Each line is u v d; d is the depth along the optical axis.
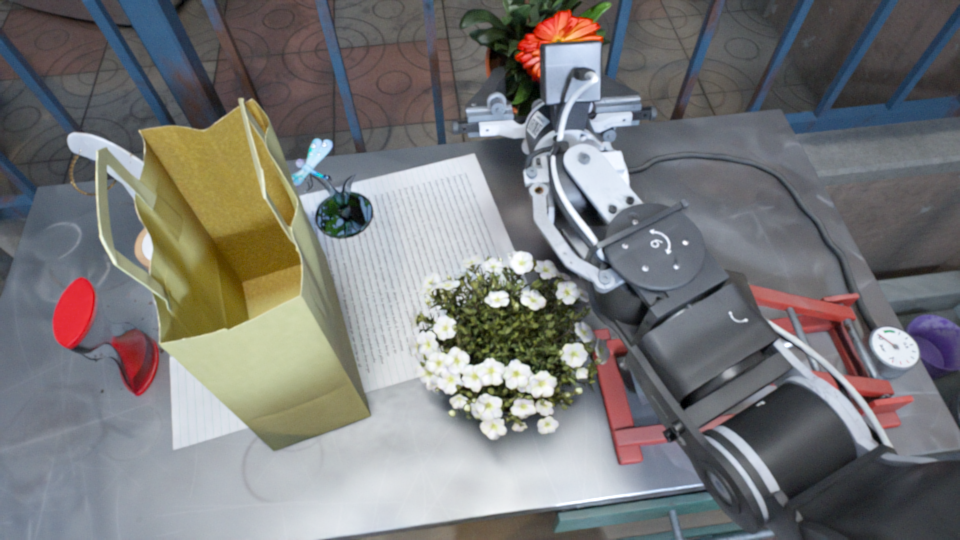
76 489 0.611
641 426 0.623
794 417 0.341
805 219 0.779
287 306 0.430
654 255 0.378
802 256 0.749
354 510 0.597
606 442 0.630
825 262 0.744
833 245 0.747
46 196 0.816
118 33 0.771
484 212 0.789
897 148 1.160
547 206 0.429
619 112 0.527
